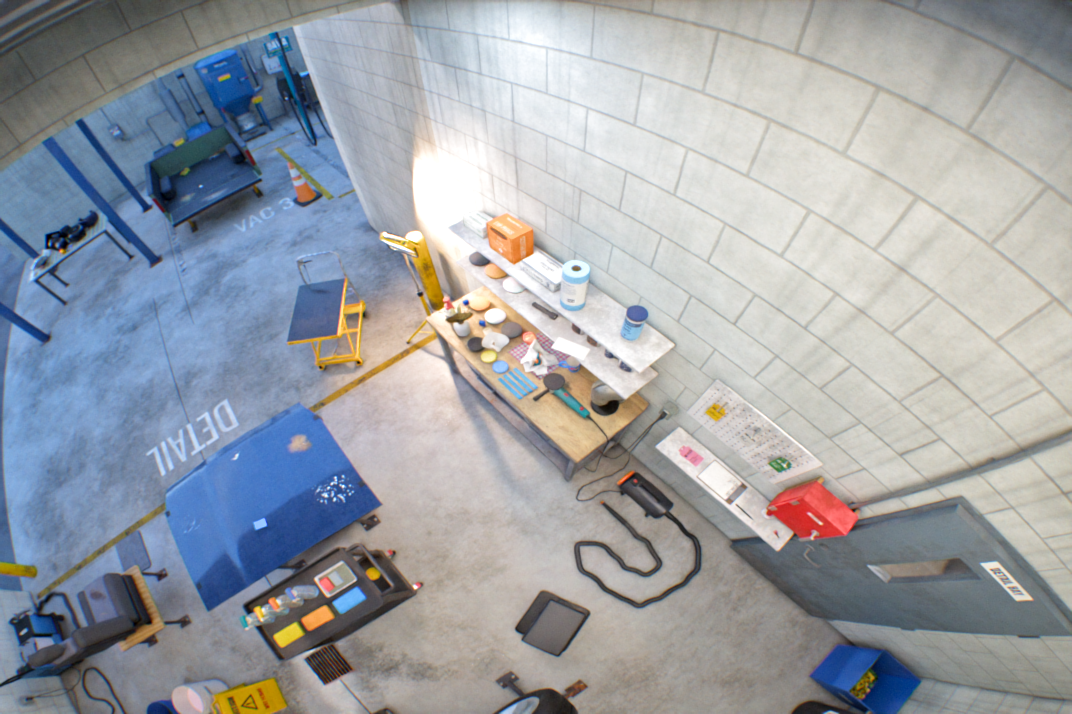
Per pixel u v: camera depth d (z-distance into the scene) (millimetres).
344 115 2994
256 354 3804
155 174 4864
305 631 1812
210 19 984
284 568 2474
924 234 722
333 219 4968
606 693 2188
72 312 4304
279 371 3688
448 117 1918
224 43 1101
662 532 2857
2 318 4374
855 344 1077
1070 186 388
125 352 3860
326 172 5688
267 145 6517
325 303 3336
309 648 1765
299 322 3230
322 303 3338
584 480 3107
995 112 432
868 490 1361
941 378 881
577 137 1399
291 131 6785
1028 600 770
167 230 5188
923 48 456
